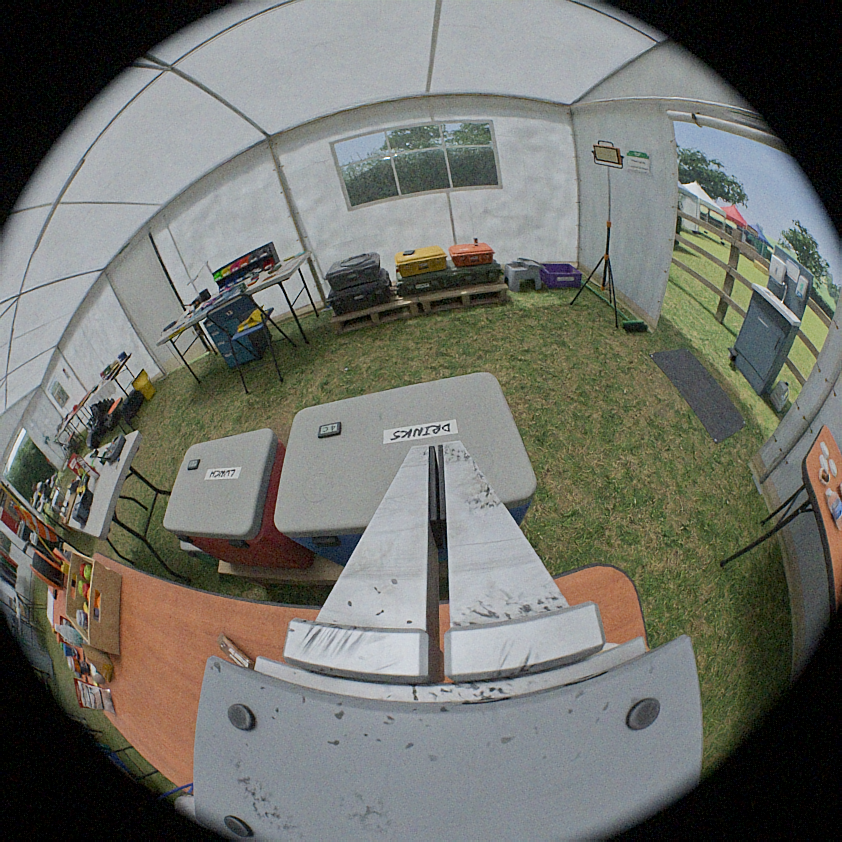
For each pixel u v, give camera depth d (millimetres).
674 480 1042
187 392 2547
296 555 786
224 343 2309
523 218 2319
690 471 1025
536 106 1254
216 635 350
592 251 2313
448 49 591
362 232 2371
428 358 1985
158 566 1176
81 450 2803
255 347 2434
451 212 2284
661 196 1011
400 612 52
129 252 1651
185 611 380
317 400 1908
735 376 1308
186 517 638
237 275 2309
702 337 1684
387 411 725
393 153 1762
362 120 1436
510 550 61
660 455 1156
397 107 1355
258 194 1817
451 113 1429
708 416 1189
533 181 1978
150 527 1399
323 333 2553
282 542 723
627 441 1267
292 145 1503
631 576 843
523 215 2293
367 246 2494
